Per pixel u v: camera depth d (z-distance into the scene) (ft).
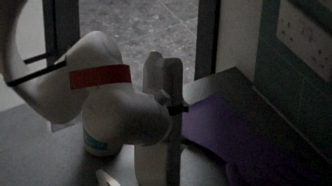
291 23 5.117
